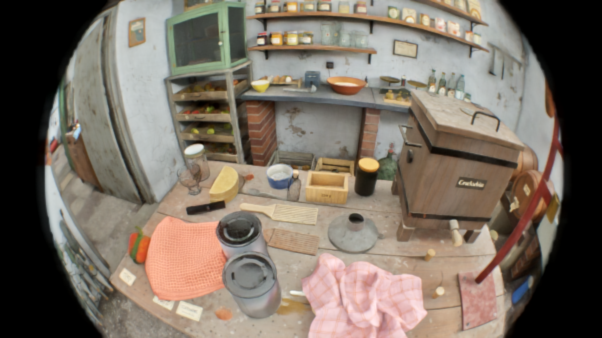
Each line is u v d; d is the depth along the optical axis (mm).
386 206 689
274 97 1616
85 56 917
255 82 1699
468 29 1279
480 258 487
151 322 961
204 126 2240
